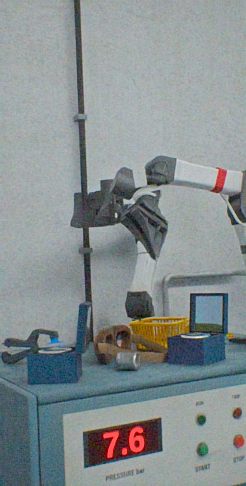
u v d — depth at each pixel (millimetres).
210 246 2226
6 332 1829
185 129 2205
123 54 2096
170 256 2137
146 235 1343
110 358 1444
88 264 1928
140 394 1208
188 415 1260
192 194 2202
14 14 1908
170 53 2194
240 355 1476
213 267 2227
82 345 1207
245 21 2381
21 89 1903
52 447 1110
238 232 1509
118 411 1181
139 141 2105
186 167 1448
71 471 1125
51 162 1937
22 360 1549
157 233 1355
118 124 2068
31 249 1886
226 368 1318
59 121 1960
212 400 1292
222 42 2317
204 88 2260
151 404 1218
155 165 1415
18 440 1145
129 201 2070
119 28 2095
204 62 2268
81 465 1135
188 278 2126
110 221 1595
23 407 1114
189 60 2234
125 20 2109
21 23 1917
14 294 1849
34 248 1891
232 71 2332
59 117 1961
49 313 1901
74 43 2005
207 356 1358
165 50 2184
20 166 1885
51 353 1209
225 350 1574
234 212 1493
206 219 2225
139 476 1194
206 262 2213
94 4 2052
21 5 1921
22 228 1876
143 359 1385
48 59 1955
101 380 1220
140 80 2123
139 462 1196
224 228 2264
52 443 1110
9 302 1840
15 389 1168
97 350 1399
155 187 1433
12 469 1184
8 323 1834
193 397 1269
